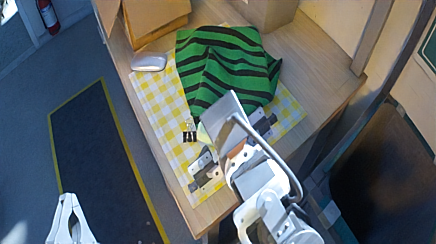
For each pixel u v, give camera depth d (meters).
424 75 0.470
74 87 1.863
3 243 1.210
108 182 1.461
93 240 0.333
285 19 0.724
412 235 0.477
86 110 1.735
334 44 0.714
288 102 0.595
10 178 1.452
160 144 0.541
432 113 0.478
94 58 2.022
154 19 0.624
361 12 0.596
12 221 1.295
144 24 0.615
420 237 0.425
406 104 0.560
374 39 0.538
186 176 0.505
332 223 0.425
